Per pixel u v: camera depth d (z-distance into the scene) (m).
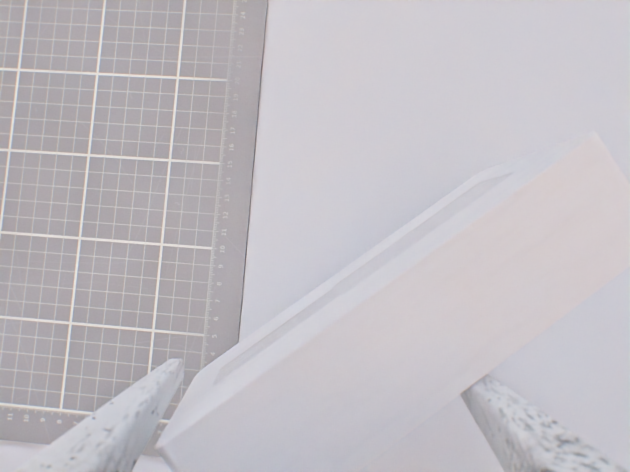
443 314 0.116
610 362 0.233
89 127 0.259
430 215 0.168
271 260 0.249
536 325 0.118
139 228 0.253
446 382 0.116
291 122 0.254
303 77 0.255
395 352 0.115
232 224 0.249
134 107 0.258
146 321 0.250
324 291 0.163
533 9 0.248
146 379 0.122
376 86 0.251
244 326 0.248
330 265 0.247
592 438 0.231
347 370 0.113
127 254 0.253
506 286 0.118
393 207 0.246
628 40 0.243
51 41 0.264
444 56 0.250
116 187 0.256
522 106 0.245
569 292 0.119
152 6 0.261
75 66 0.262
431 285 0.116
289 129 0.253
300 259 0.248
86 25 0.264
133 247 0.253
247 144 0.252
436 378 0.116
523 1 0.248
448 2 0.251
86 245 0.255
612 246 0.121
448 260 0.116
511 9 0.248
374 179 0.248
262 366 0.118
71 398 0.250
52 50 0.264
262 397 0.111
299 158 0.252
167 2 0.261
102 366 0.250
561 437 0.090
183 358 0.247
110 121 0.259
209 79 0.256
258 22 0.256
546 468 0.081
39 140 0.261
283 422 0.112
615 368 0.233
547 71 0.245
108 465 0.088
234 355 0.160
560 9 0.246
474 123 0.246
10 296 0.256
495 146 0.244
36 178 0.260
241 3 0.257
